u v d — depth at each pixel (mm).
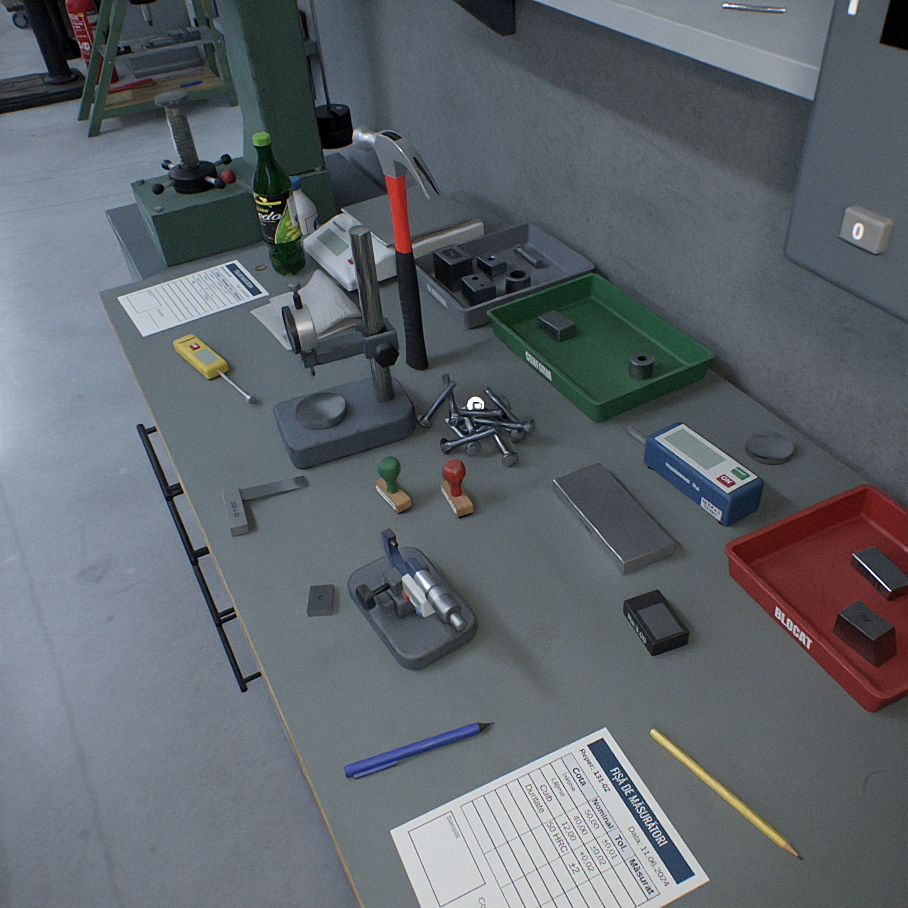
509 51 1403
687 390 1155
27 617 2055
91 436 2572
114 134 4504
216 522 1022
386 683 835
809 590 883
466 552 958
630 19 745
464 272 1372
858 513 955
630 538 931
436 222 1443
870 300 329
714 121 1050
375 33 1850
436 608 787
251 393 1216
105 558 2185
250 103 1813
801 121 936
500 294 1370
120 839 1628
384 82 1899
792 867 684
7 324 3100
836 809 716
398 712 810
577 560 939
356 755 780
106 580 2127
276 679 848
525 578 924
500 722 795
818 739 763
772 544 915
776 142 976
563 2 820
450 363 1240
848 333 980
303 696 831
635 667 831
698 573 914
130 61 5136
